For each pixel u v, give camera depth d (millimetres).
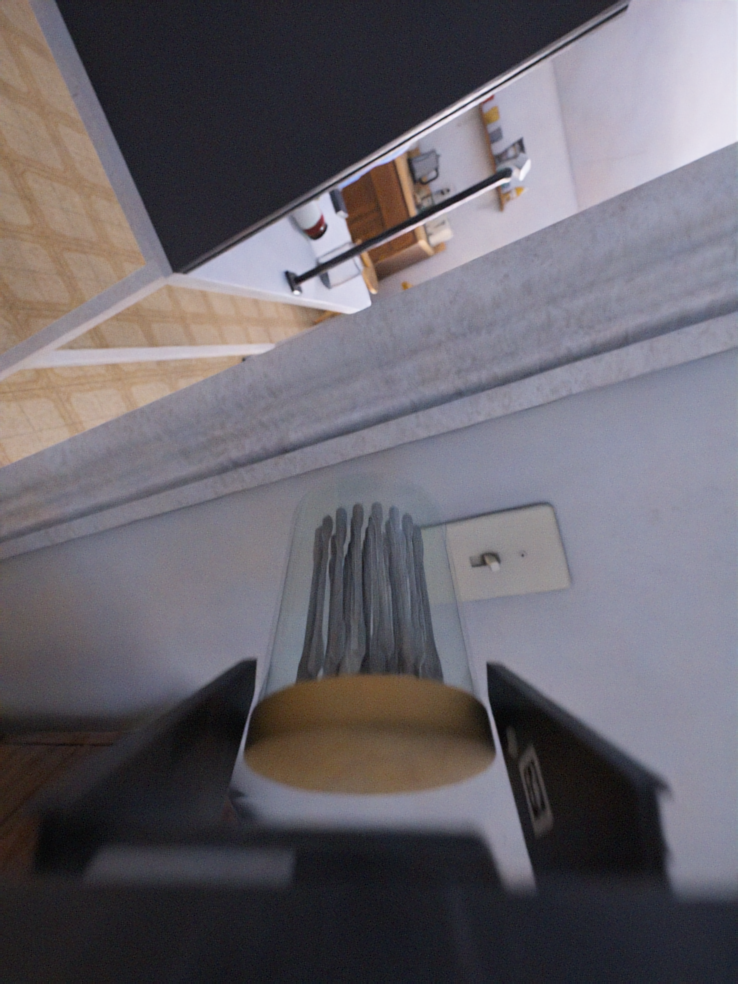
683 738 340
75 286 1365
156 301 1679
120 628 516
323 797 516
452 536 329
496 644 361
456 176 3285
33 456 426
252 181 639
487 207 3296
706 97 2034
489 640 362
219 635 465
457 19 506
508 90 3015
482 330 262
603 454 281
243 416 338
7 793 481
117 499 414
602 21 488
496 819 439
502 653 362
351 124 575
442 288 258
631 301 237
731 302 223
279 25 560
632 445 274
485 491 315
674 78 2262
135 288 781
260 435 341
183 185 672
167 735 71
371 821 504
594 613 324
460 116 3147
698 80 2064
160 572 457
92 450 395
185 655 497
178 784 76
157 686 537
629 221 220
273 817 566
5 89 1307
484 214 3318
